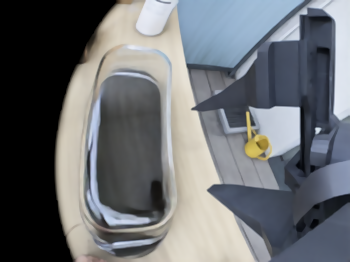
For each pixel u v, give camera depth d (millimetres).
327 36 91
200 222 271
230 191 167
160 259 208
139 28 259
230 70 1595
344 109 1241
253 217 148
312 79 94
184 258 233
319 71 104
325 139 93
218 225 290
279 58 84
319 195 85
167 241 225
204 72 1467
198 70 1428
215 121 1407
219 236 284
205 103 126
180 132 294
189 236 250
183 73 328
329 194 82
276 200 167
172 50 320
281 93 91
